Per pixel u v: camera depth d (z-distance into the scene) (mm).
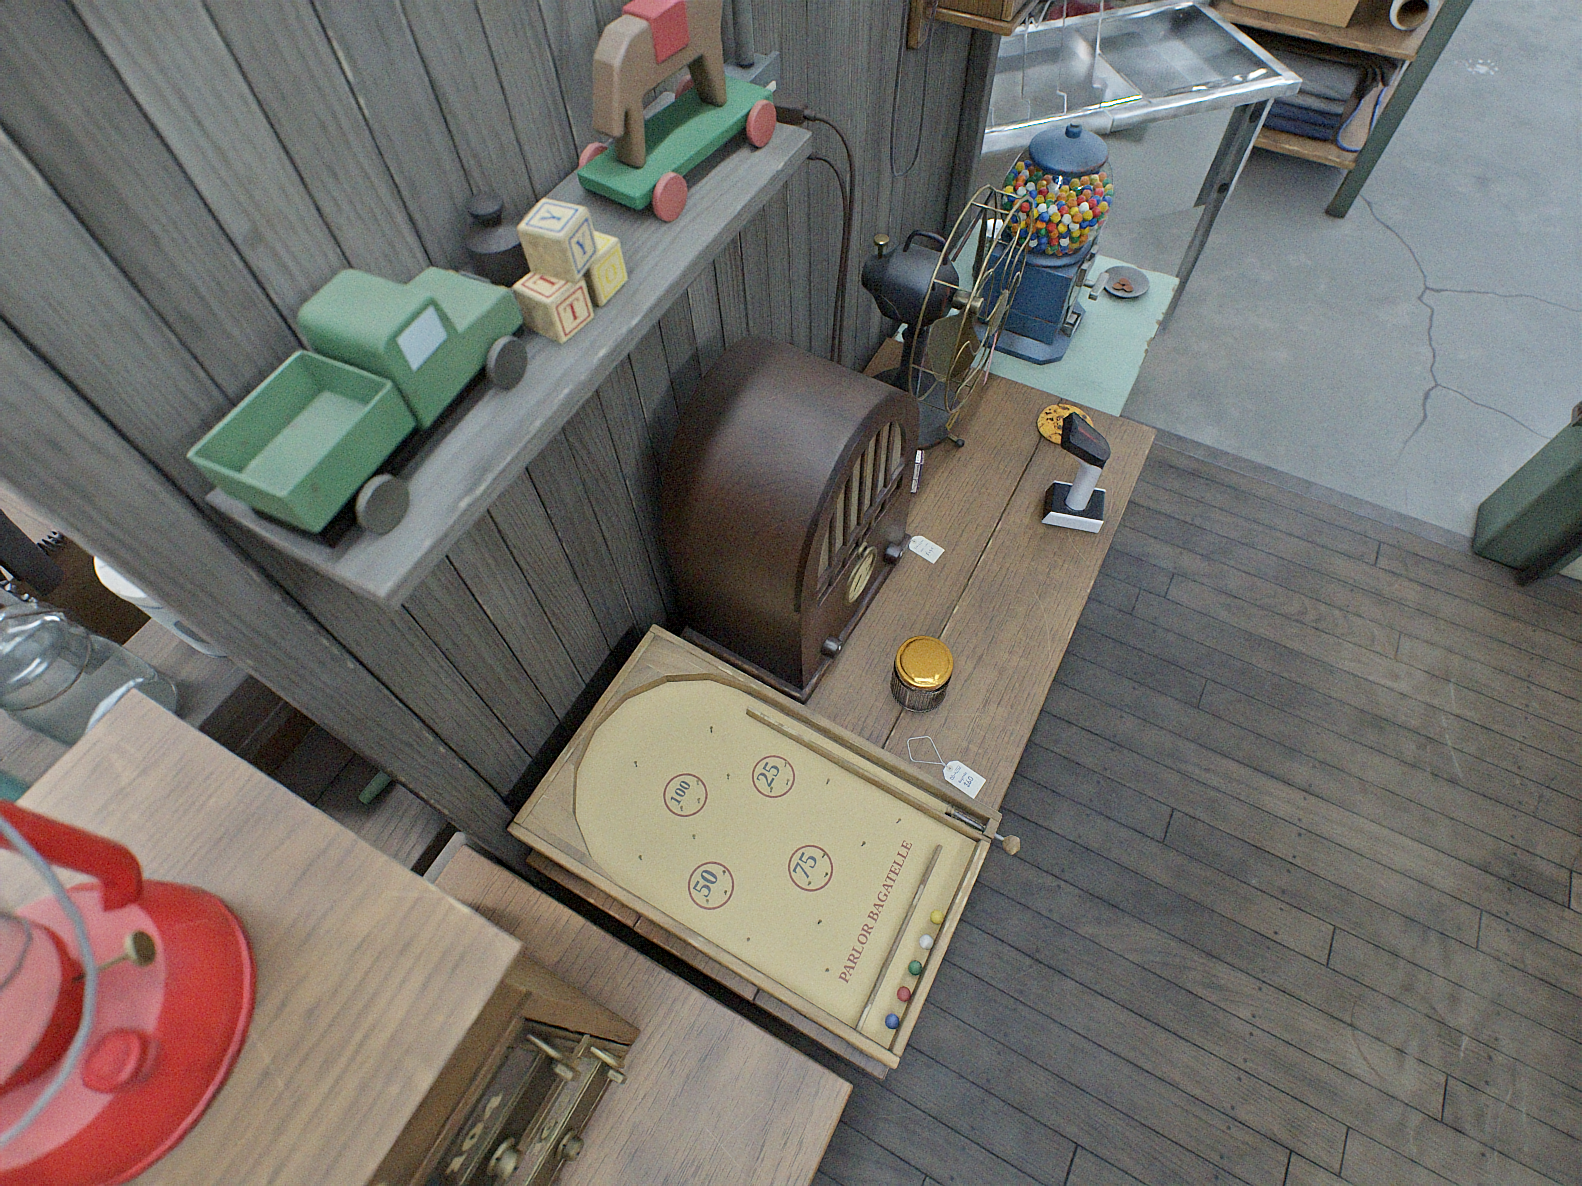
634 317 569
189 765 500
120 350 424
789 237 1062
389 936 446
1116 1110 1491
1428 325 2530
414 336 454
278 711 688
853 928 929
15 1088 360
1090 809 1780
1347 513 2168
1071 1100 1502
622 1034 805
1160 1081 1513
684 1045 864
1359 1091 1495
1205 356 2484
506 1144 607
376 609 667
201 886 462
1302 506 2184
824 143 1041
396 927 448
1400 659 1944
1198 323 2560
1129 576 2085
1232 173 2117
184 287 440
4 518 807
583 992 893
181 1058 387
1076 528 1240
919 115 1292
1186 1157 1451
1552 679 1906
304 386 474
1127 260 2725
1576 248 2705
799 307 1179
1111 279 1562
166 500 439
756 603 959
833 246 1199
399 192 534
